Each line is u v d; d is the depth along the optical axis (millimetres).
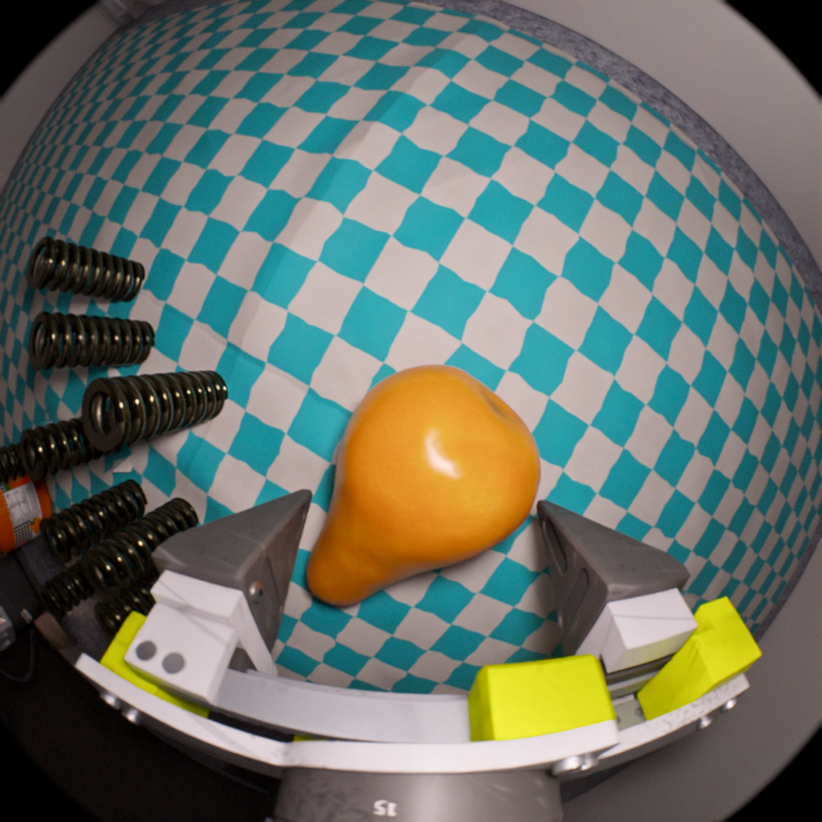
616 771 205
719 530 158
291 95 132
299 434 154
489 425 97
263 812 155
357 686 177
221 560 70
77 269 96
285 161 139
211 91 130
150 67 122
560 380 150
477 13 119
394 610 167
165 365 154
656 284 142
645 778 165
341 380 152
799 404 145
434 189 140
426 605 166
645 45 93
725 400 148
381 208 142
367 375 152
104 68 114
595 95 126
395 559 104
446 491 88
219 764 215
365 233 144
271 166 139
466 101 132
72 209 140
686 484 155
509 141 135
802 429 147
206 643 55
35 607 175
